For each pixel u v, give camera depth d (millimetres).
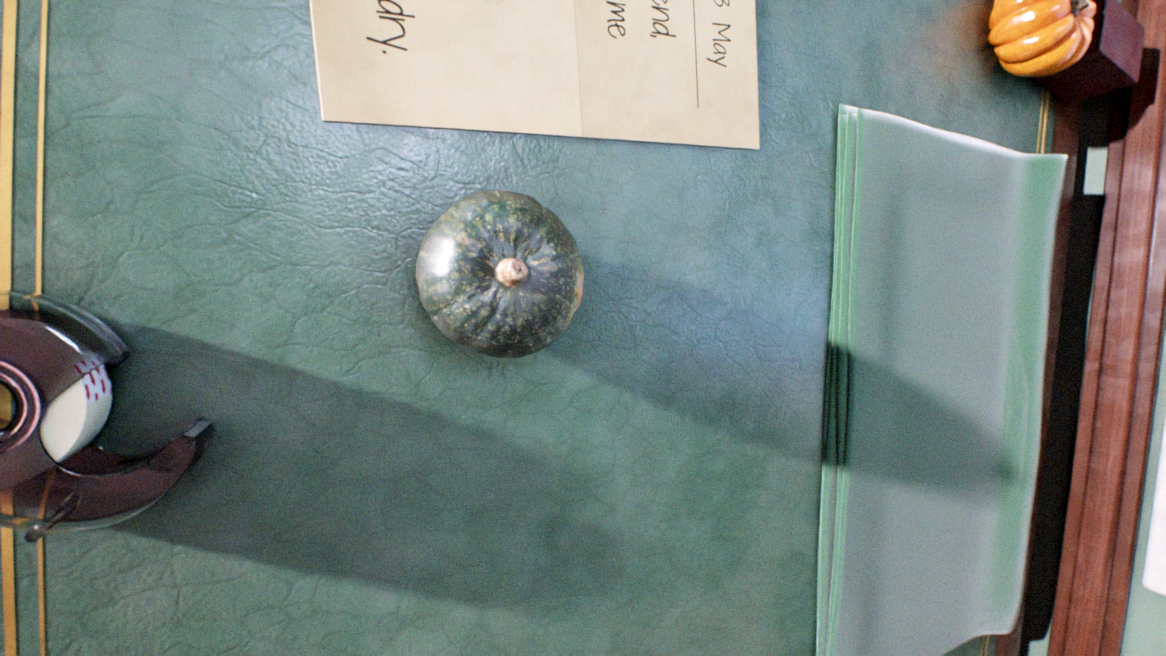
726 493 315
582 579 275
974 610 444
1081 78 418
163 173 185
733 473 316
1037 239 423
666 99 273
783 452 334
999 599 448
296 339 208
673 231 283
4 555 173
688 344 294
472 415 242
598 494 276
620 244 269
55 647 181
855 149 333
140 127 181
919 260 372
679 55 275
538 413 257
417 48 218
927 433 393
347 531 222
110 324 181
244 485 204
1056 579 501
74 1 170
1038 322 431
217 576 202
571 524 270
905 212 360
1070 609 478
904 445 381
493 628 255
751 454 322
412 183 222
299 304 207
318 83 204
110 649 188
